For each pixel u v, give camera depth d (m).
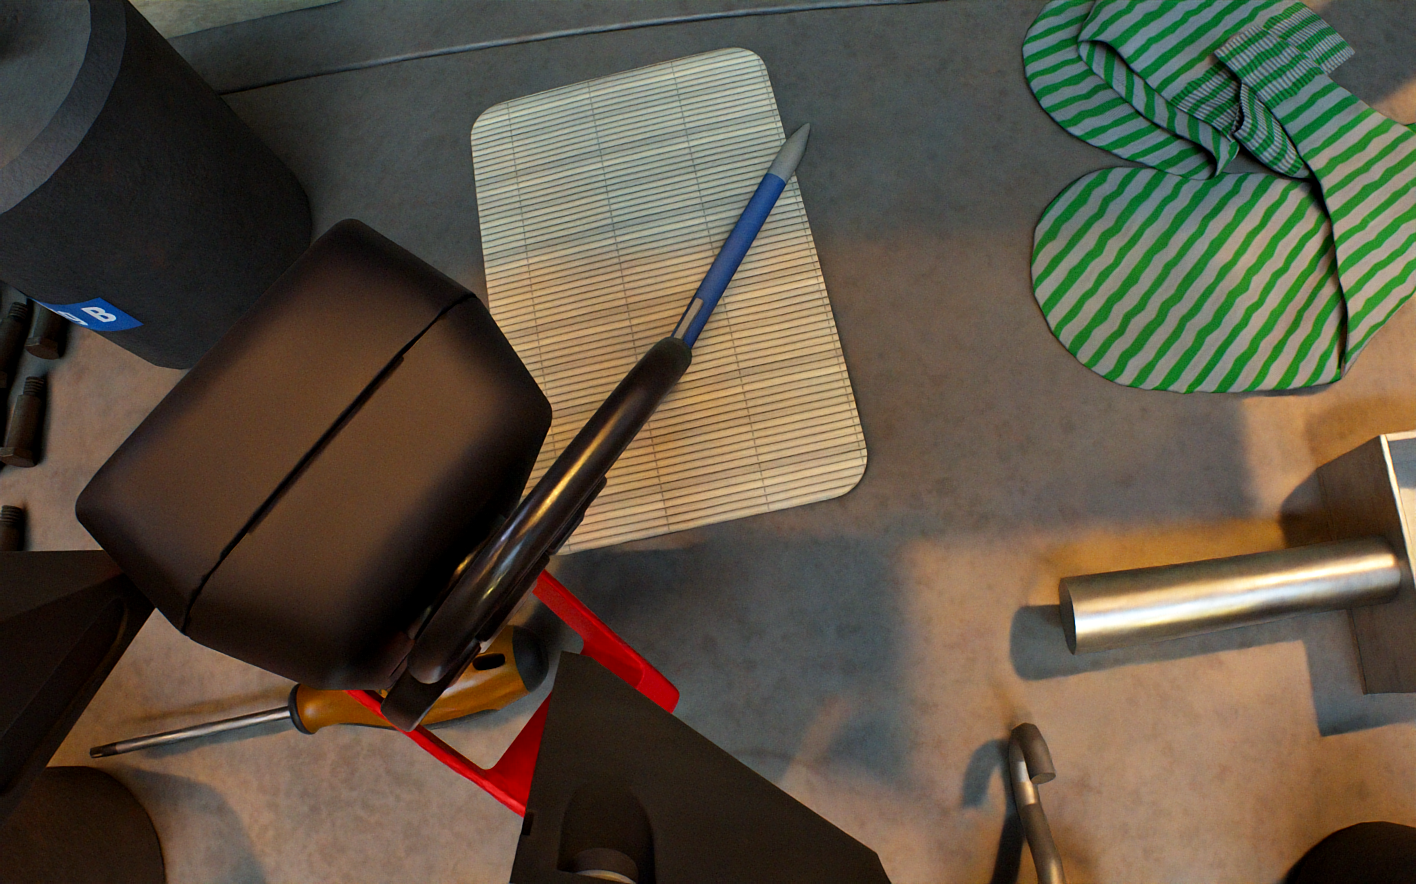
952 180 0.382
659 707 0.113
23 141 0.264
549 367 0.374
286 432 0.092
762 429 0.357
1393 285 0.337
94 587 0.102
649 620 0.348
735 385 0.363
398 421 0.096
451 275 0.396
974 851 0.312
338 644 0.091
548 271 0.386
